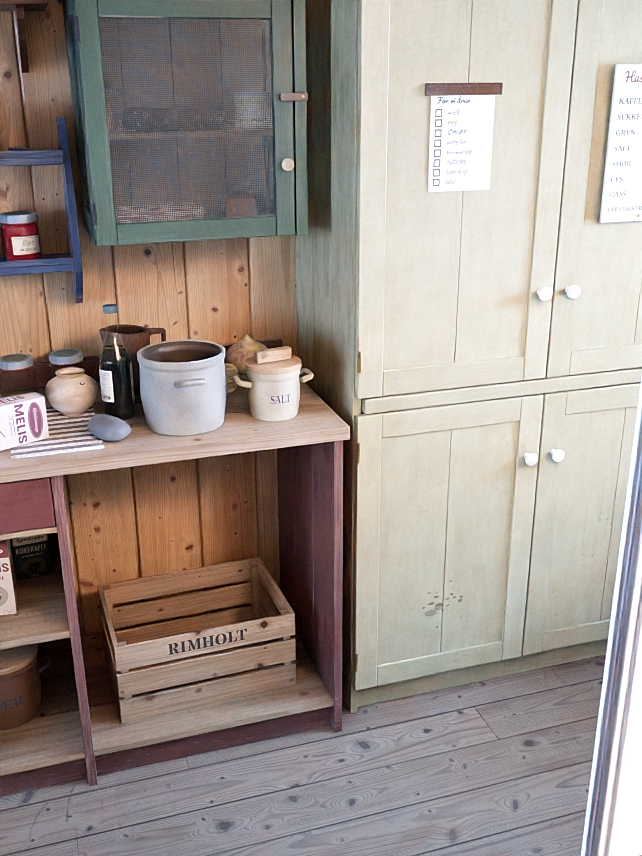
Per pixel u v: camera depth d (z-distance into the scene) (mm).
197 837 2059
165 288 2376
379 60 1863
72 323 2334
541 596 2491
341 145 2008
